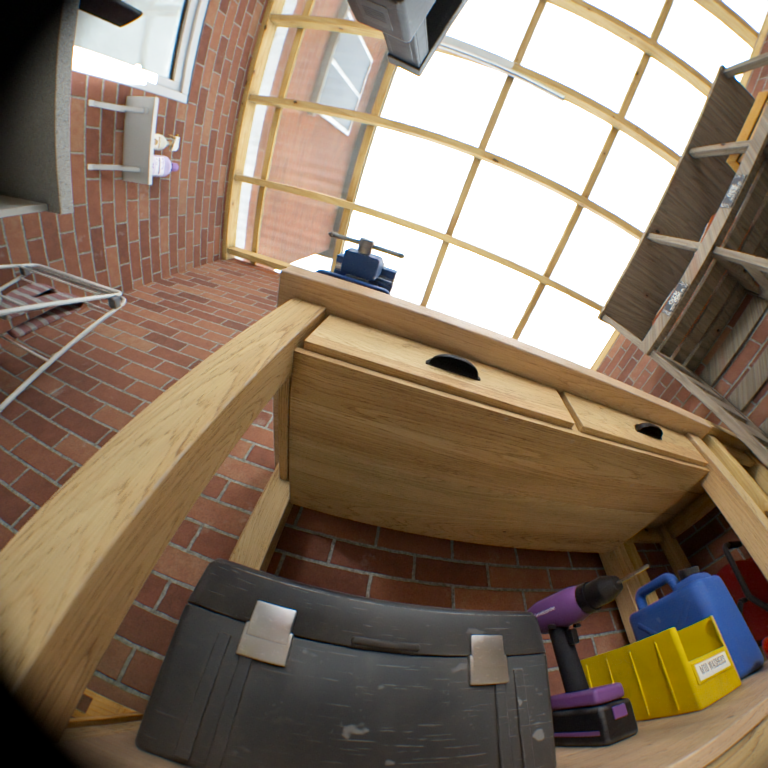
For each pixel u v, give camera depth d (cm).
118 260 98.3
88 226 75.3
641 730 20.0
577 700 24.6
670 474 57.8
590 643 59.8
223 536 54.7
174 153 103.9
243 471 70.8
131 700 21.8
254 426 84.8
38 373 40.6
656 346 110.0
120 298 65.7
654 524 101.8
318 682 17.0
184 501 19.4
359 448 50.7
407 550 71.2
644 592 54.3
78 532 10.3
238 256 187.3
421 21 40.1
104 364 72.8
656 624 43.9
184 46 73.0
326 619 21.8
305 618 21.1
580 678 28.3
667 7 81.1
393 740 14.9
